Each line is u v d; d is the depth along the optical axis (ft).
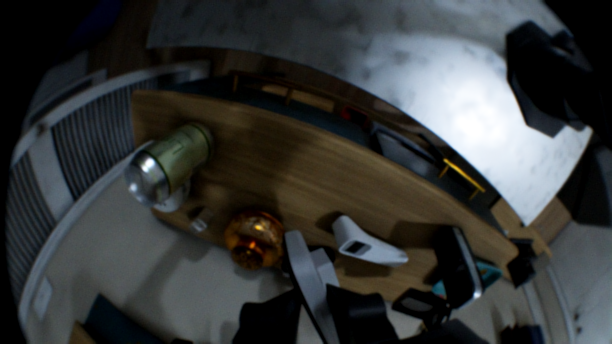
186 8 0.345
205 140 0.653
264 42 0.553
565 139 0.408
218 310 1.062
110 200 1.110
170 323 0.862
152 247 1.106
